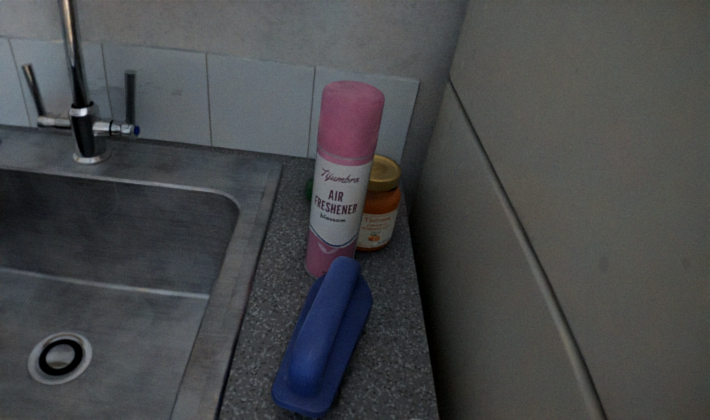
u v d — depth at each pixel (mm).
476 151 429
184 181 595
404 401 379
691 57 169
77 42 513
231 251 497
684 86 172
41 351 567
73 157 597
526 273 301
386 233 517
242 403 359
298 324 388
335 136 376
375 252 531
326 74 613
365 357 410
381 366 405
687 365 155
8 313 606
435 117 664
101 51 595
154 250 645
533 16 333
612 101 225
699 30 167
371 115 367
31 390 521
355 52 608
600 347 212
